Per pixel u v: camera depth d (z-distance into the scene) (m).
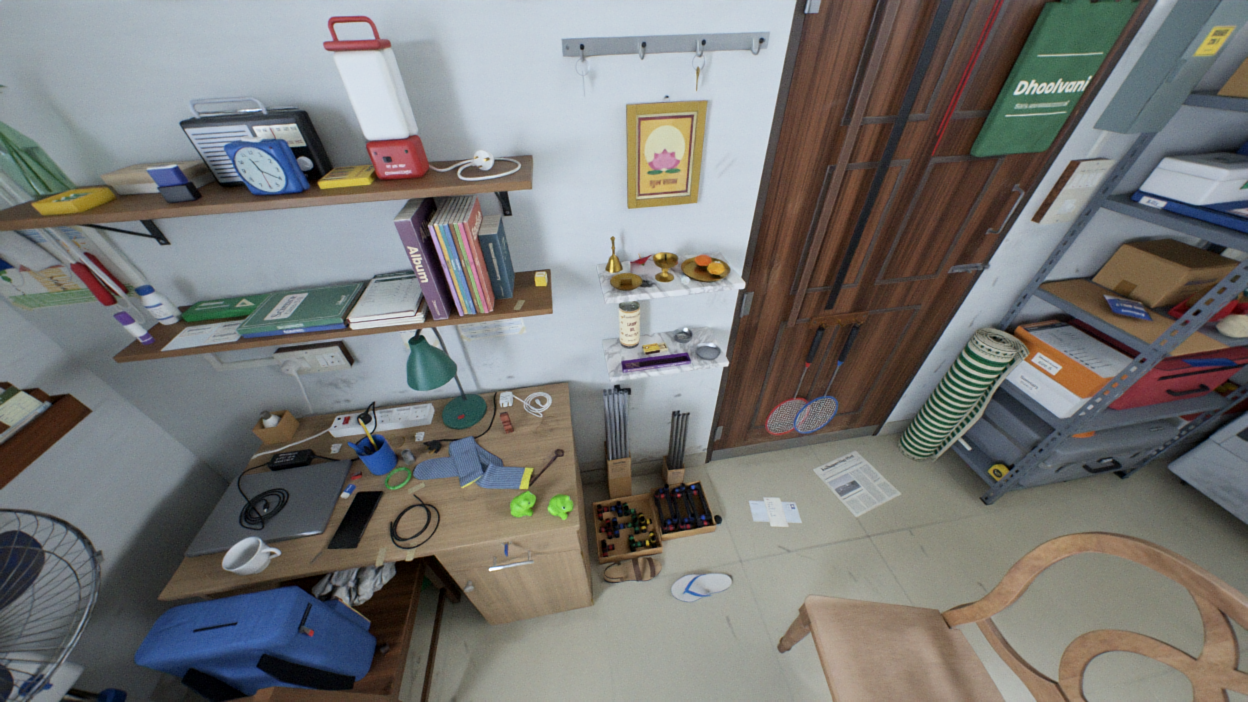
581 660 1.392
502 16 0.789
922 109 1.047
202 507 1.400
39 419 0.922
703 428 1.808
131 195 0.785
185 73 0.765
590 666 1.379
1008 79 1.017
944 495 1.839
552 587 1.297
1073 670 0.837
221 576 0.949
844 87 0.980
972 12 0.917
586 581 1.312
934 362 1.780
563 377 1.455
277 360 1.168
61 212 0.705
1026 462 1.606
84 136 0.799
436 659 1.405
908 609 1.108
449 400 1.387
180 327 0.970
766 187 1.114
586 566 1.309
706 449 1.924
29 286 0.959
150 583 1.210
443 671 1.378
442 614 1.514
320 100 0.826
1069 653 0.847
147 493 1.233
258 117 0.750
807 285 1.340
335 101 0.831
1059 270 1.531
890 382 1.822
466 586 1.145
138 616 1.169
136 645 1.155
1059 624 1.437
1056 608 1.476
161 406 1.244
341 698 0.823
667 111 0.930
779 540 1.699
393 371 1.308
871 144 1.085
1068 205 1.281
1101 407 1.357
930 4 0.898
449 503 1.083
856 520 1.758
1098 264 1.546
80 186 0.846
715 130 0.994
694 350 1.308
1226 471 1.662
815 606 1.105
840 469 1.956
